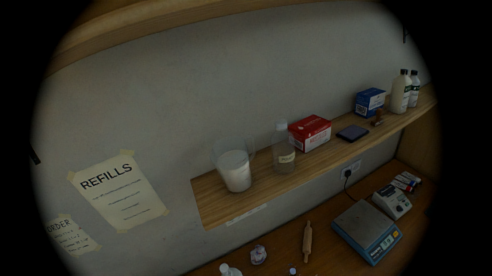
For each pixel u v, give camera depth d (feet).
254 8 1.365
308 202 3.461
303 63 2.003
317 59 2.046
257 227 3.190
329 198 3.734
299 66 2.002
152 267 2.670
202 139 1.974
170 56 1.489
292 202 3.239
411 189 3.167
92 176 1.685
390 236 2.568
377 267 2.386
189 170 2.097
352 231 2.751
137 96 1.536
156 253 2.549
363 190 3.575
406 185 3.295
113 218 1.997
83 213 1.822
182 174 2.086
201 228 2.646
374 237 2.573
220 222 1.628
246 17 1.559
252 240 3.340
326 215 3.337
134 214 2.084
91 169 1.651
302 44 1.887
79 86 1.314
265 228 3.308
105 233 2.053
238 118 2.021
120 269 2.438
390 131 2.099
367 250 2.489
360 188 3.633
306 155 2.078
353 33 2.057
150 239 2.373
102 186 1.773
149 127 1.701
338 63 2.187
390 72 2.671
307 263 2.731
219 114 1.913
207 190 1.944
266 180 1.888
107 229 2.038
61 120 1.361
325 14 1.810
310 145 2.087
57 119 1.342
